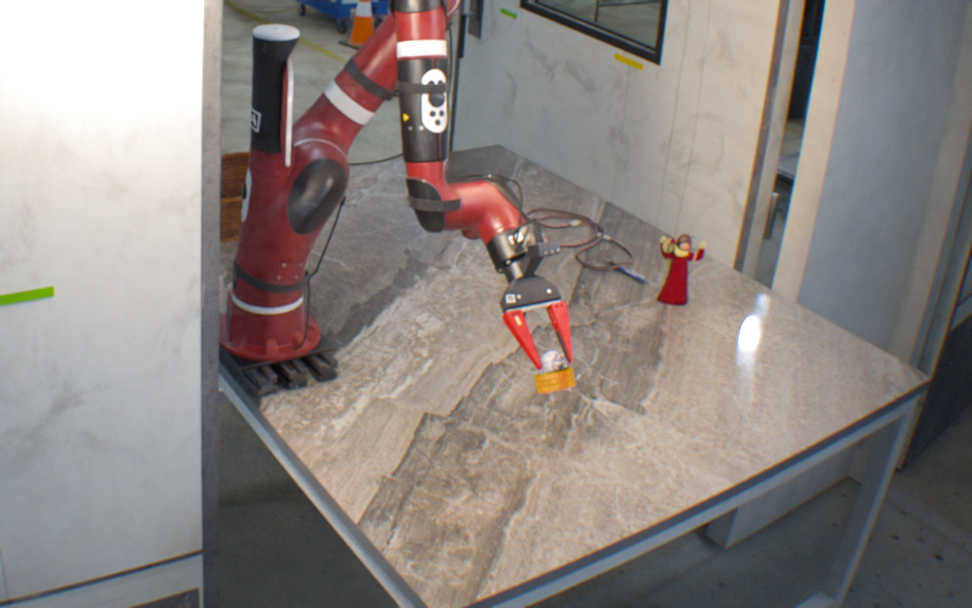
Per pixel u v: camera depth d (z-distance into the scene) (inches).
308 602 97.50
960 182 100.19
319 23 330.99
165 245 62.91
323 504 66.70
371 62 80.23
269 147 74.12
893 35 89.93
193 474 69.17
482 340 83.78
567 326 70.55
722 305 89.63
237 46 300.47
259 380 74.55
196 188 62.79
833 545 102.71
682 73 105.47
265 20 332.15
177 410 66.94
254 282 76.15
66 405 62.84
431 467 67.52
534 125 132.61
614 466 67.40
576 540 60.17
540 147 131.70
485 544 60.01
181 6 58.89
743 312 88.32
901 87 93.32
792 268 94.17
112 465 65.79
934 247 102.91
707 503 63.85
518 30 134.30
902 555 99.82
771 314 87.87
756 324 86.18
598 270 96.34
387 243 101.05
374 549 60.03
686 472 66.44
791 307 89.06
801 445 68.72
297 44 304.97
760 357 80.82
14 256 58.39
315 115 81.60
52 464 63.60
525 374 78.85
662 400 75.13
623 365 80.07
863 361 79.54
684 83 105.30
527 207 110.47
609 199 118.92
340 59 290.84
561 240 102.65
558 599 97.69
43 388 61.73
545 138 130.49
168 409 66.58
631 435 70.87
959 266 105.96
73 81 57.11
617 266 96.11
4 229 57.63
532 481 66.01
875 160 94.44
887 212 98.91
